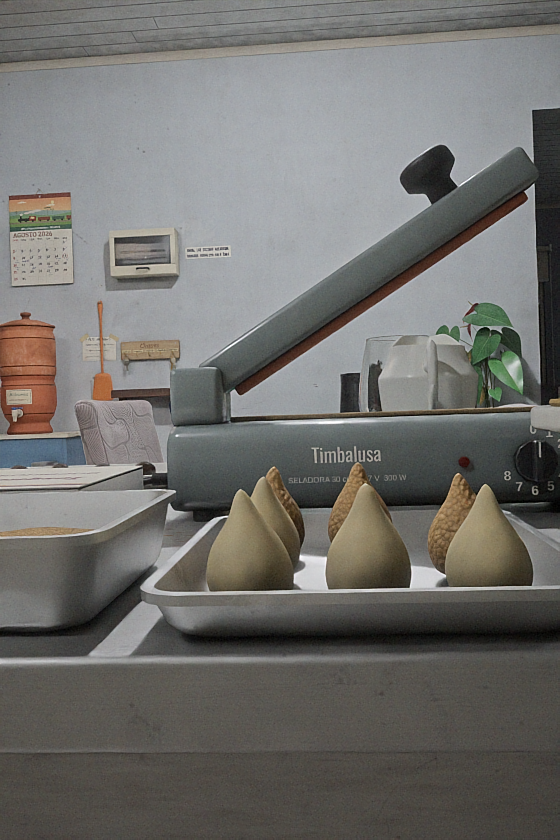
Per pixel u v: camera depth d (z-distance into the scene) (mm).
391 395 733
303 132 3304
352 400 2654
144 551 382
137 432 2525
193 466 572
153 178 3354
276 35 3231
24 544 286
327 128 3296
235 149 3326
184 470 572
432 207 583
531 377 3251
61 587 293
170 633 295
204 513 578
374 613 273
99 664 269
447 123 3259
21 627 298
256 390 3337
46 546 286
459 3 3022
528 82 3232
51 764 301
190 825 298
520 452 546
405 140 3273
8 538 287
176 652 272
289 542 356
